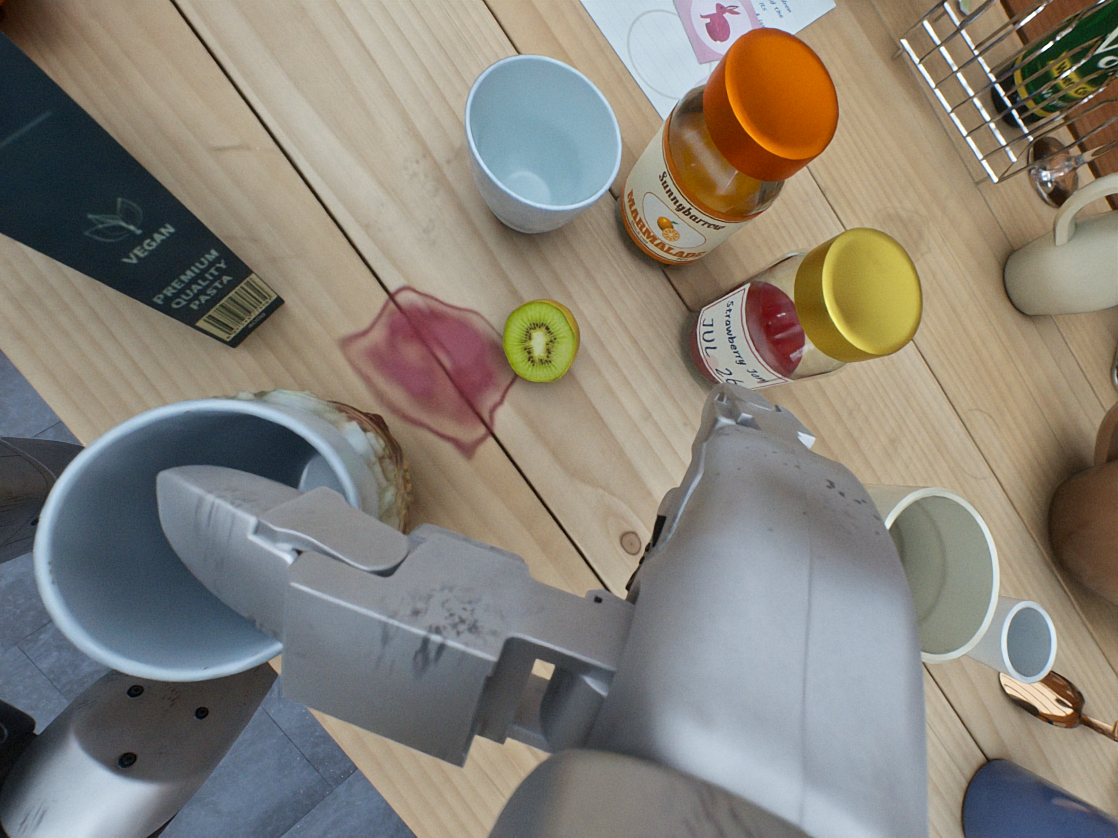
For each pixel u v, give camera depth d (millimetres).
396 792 216
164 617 103
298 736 846
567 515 250
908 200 344
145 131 209
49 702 752
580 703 66
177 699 269
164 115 212
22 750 235
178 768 246
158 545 117
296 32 231
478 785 226
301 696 70
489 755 229
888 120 345
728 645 52
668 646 54
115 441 89
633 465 264
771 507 69
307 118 229
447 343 239
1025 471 355
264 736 831
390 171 239
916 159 350
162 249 138
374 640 62
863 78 341
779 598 56
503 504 241
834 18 338
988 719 324
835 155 327
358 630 62
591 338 263
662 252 256
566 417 255
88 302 198
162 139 211
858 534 66
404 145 242
